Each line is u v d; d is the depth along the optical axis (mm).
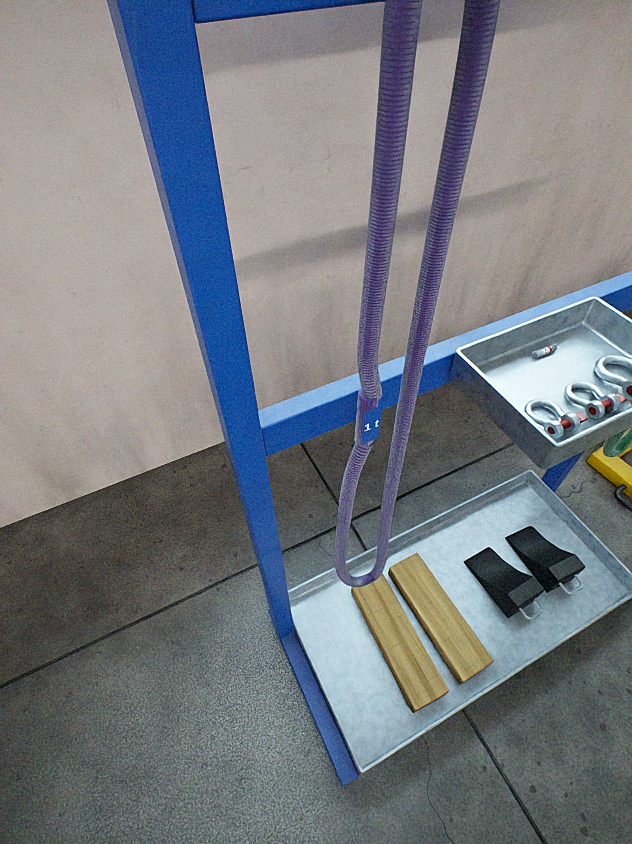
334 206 1164
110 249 990
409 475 1498
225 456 1557
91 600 1256
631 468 1443
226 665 1149
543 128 1295
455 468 1513
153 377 1274
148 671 1143
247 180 1021
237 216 1067
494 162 1299
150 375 1265
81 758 1032
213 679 1129
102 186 902
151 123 287
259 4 275
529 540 1280
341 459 1542
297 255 1214
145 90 274
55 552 1346
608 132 1419
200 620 1218
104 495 1467
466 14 240
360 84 990
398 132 258
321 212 1159
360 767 935
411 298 1531
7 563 1327
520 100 1198
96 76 786
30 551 1349
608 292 714
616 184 1607
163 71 272
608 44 1203
